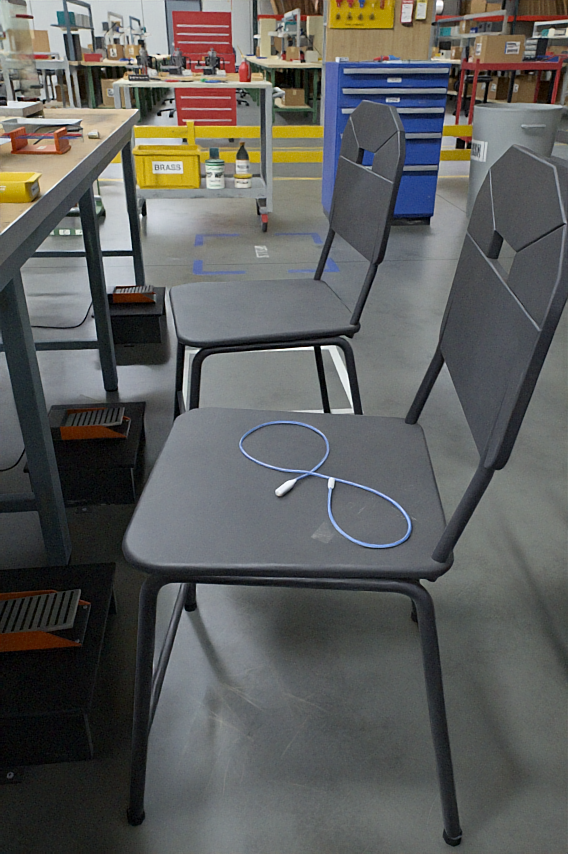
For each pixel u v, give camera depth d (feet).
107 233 13.830
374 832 3.293
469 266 3.091
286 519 2.885
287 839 3.261
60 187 4.554
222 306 5.284
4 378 7.740
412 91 13.182
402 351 8.523
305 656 4.222
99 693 3.978
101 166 7.032
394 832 3.294
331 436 3.511
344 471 3.219
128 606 4.591
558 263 2.047
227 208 16.115
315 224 14.711
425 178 14.083
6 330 4.019
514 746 3.701
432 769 3.577
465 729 3.786
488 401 2.501
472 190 14.894
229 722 3.810
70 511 5.528
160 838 3.264
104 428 5.687
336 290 10.681
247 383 7.674
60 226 14.312
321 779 3.522
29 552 5.078
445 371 7.996
